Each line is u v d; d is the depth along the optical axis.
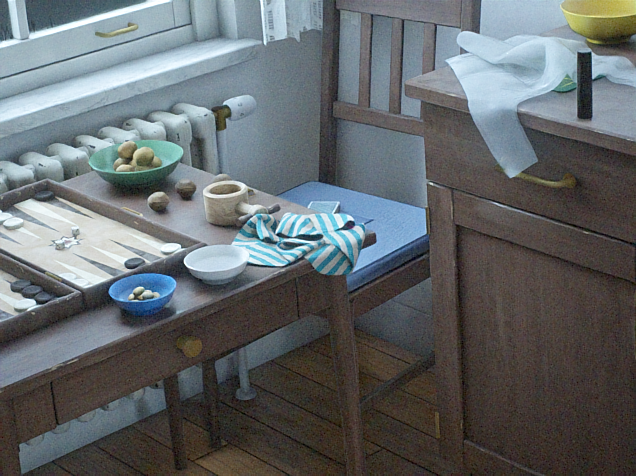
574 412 2.606
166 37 3.322
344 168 3.607
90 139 3.056
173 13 3.330
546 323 2.594
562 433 2.643
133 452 3.292
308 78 3.506
